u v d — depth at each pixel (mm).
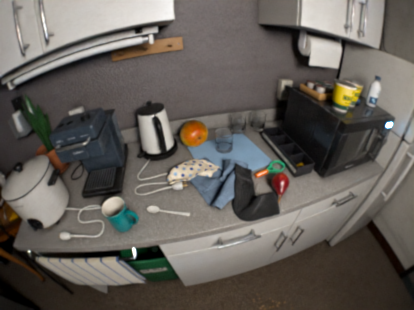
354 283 922
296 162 753
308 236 965
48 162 527
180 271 808
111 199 530
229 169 700
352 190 745
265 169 721
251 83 909
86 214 582
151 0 358
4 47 275
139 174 742
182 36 699
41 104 686
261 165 756
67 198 605
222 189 616
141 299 1016
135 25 406
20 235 465
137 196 655
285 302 951
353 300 818
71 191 670
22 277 927
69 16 316
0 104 581
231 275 1070
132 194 662
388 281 814
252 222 572
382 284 819
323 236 1111
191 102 907
